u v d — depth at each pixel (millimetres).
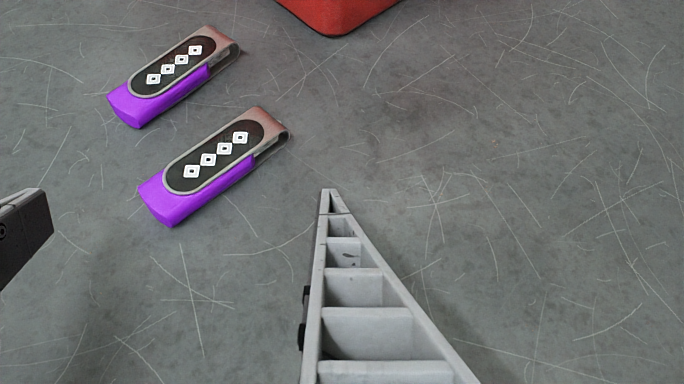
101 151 200
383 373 77
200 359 158
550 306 168
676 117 211
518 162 198
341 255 119
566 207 188
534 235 182
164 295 169
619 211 187
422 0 249
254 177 194
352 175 195
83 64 225
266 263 176
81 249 178
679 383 155
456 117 210
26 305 167
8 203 141
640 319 166
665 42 235
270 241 180
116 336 162
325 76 222
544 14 244
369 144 203
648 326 165
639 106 214
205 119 209
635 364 158
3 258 131
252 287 171
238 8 246
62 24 239
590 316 166
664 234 182
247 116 197
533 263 176
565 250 179
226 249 178
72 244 179
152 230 182
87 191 191
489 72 224
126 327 164
